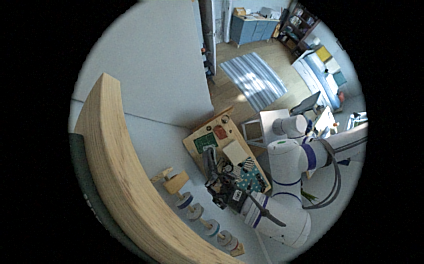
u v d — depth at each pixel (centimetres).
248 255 22.9
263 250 36.3
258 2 71.7
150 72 18.2
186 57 21.3
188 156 61.7
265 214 11.7
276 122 71.6
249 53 171.1
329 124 82.7
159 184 23.7
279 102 160.7
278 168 18.6
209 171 39.9
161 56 16.2
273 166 20.3
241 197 18.6
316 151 13.8
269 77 165.2
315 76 127.0
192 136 64.4
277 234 8.3
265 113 77.2
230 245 19.5
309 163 14.2
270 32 140.4
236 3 73.8
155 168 26.7
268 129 75.9
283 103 160.7
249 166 62.2
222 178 26.2
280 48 178.0
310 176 75.9
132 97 20.3
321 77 114.4
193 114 71.5
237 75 164.2
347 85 79.4
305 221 7.1
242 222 58.7
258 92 161.3
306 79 155.2
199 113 78.3
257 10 93.3
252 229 63.0
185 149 64.2
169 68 21.4
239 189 21.5
